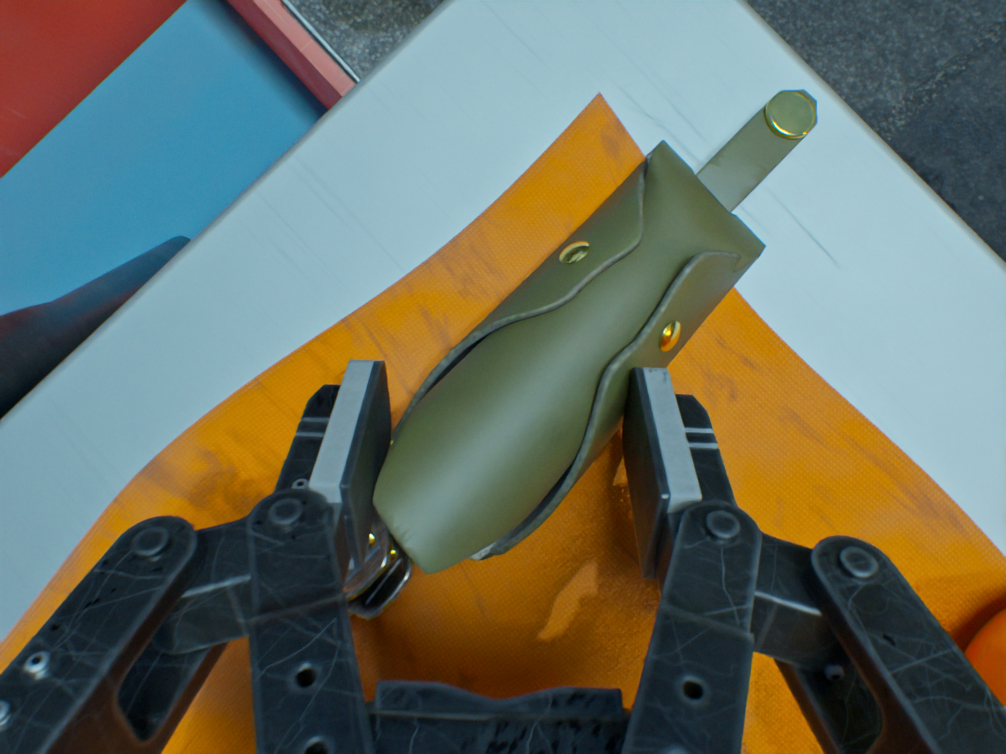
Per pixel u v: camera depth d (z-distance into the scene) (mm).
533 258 179
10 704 85
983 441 173
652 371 140
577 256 150
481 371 144
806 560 109
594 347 145
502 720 85
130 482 181
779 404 174
